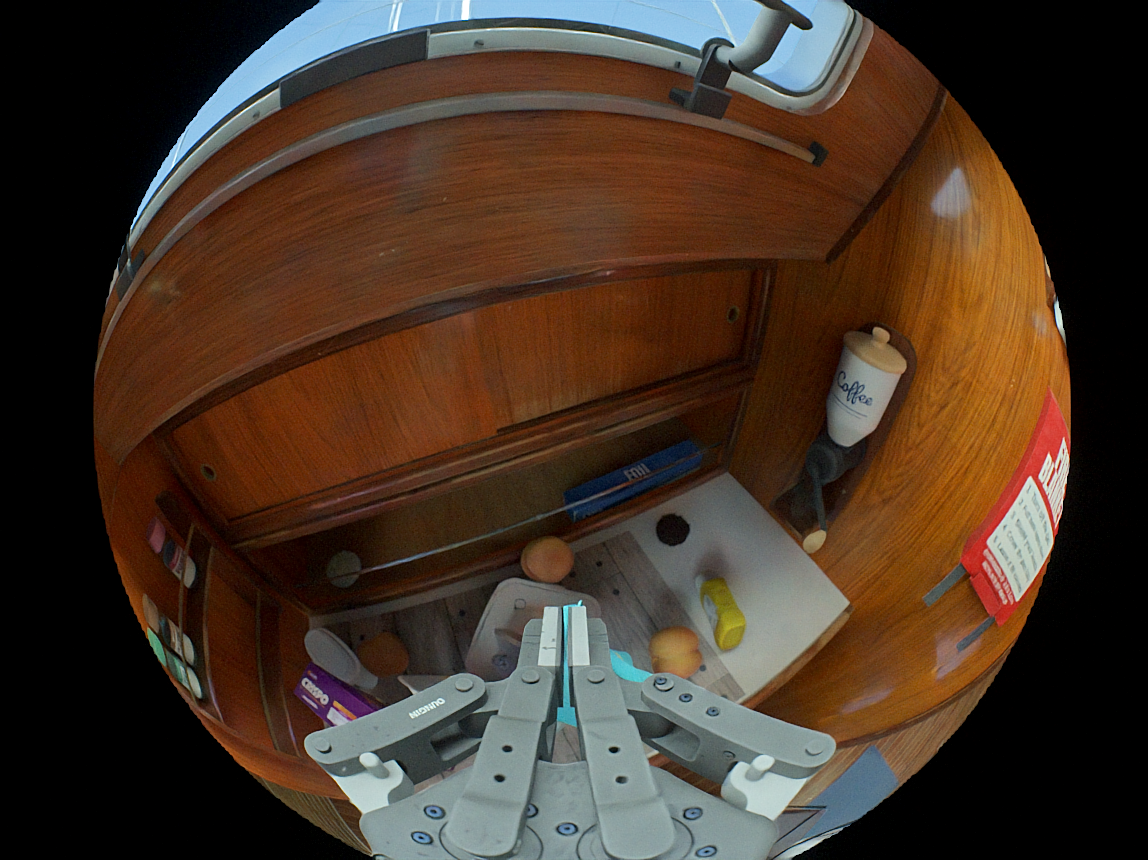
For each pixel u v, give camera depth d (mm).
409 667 440
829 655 522
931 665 242
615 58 111
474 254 219
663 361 534
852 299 383
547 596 546
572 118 147
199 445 250
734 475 766
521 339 415
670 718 64
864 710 380
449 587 577
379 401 363
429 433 416
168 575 137
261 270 134
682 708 64
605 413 490
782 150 187
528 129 146
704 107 131
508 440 451
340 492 377
